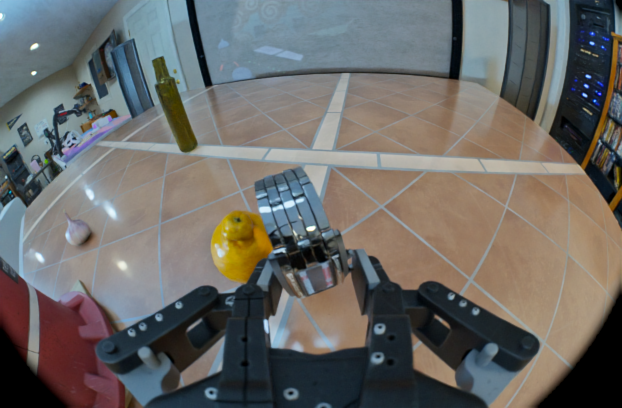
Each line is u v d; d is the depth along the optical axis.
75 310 0.066
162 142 0.487
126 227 0.224
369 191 0.251
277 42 1.448
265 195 0.089
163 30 1.567
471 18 0.888
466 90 0.596
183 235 0.216
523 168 0.211
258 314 0.053
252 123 0.495
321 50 1.408
